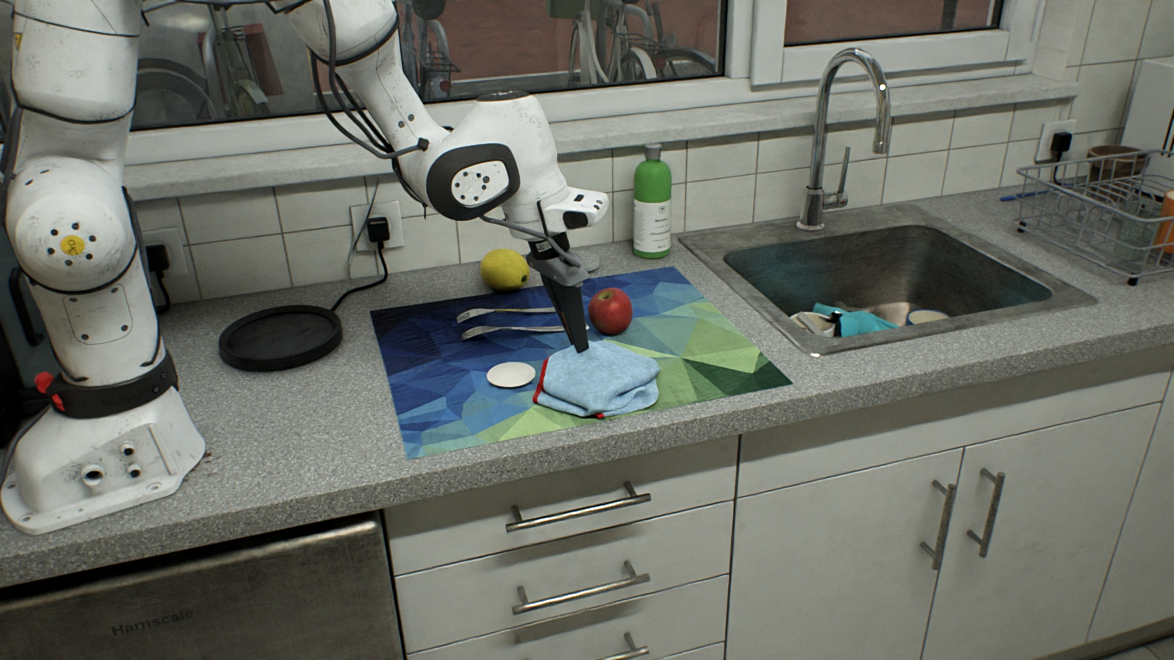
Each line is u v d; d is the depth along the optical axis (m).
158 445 1.036
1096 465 1.532
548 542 1.233
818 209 1.721
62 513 1.003
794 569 1.411
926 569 1.513
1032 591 1.637
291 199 1.500
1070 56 1.860
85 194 0.865
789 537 1.376
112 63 0.885
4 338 1.191
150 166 1.478
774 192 1.784
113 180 0.960
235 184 1.438
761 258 1.692
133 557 1.002
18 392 1.177
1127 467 1.562
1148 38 1.901
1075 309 1.418
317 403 1.218
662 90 1.708
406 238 1.591
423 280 1.576
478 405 1.201
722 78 1.752
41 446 1.000
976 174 1.918
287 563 1.068
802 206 1.733
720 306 1.457
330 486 1.052
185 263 1.482
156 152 1.484
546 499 1.198
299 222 1.521
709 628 1.410
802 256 1.718
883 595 1.508
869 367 1.271
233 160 1.499
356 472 1.076
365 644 1.159
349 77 1.029
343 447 1.123
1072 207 1.829
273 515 1.034
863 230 1.741
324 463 1.093
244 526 1.028
